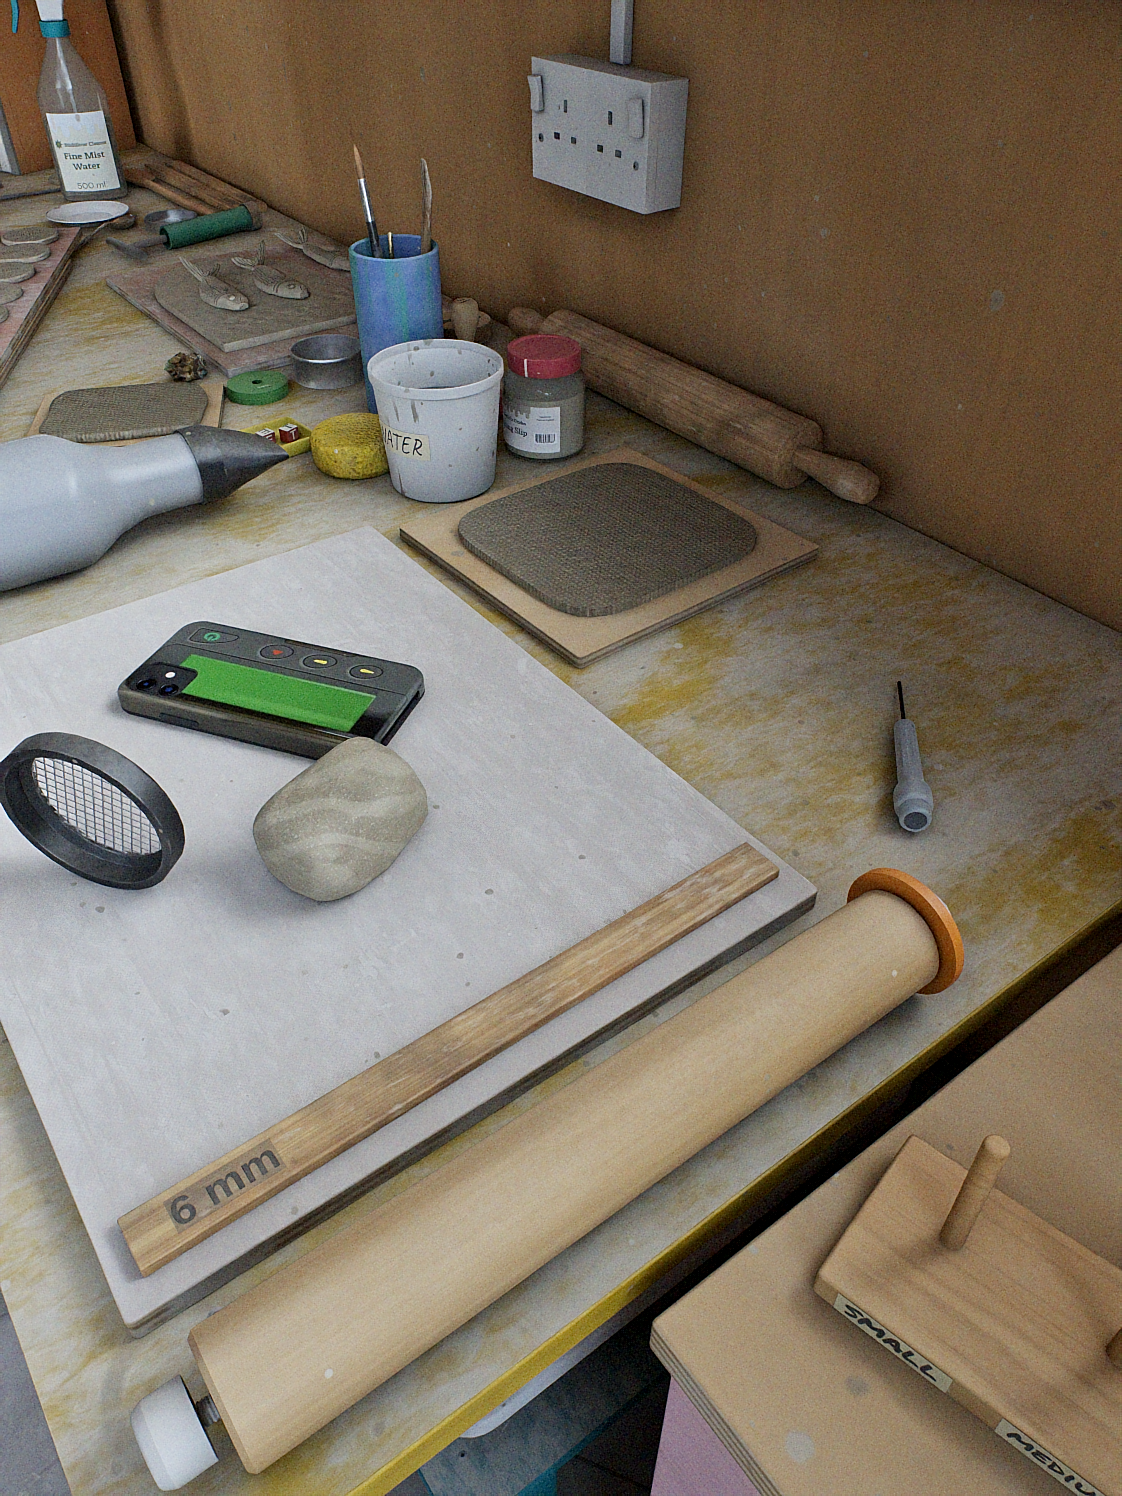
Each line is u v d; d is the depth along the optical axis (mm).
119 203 1408
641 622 669
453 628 659
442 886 498
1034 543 705
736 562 724
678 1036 394
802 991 409
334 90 1196
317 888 477
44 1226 389
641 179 817
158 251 1285
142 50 1590
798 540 746
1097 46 565
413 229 1173
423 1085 413
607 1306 375
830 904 506
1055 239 620
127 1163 395
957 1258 366
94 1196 385
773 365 829
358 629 658
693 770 578
